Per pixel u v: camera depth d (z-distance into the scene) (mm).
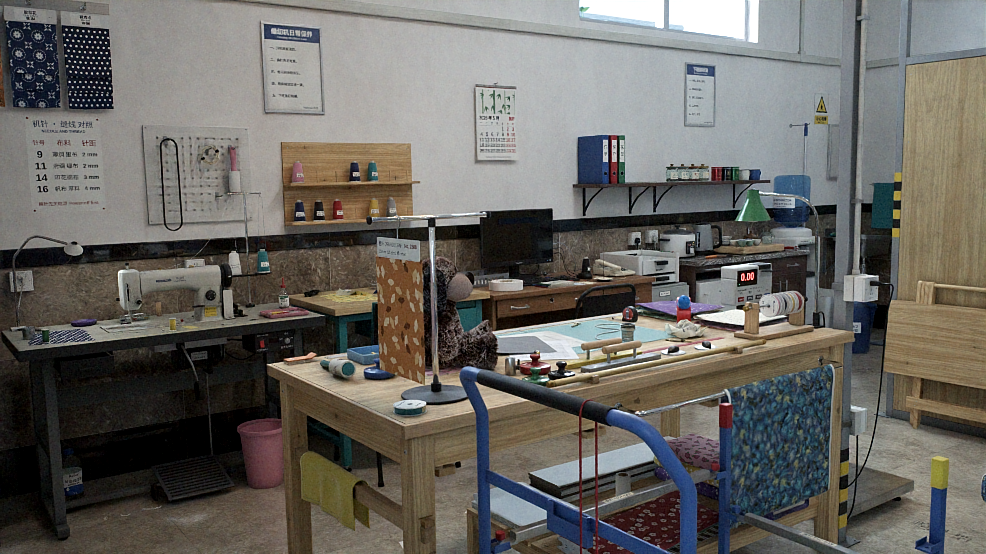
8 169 3646
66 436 3853
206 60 4091
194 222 4124
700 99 6144
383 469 4006
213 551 3144
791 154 6839
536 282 4830
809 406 2735
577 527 1616
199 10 4052
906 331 4500
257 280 4313
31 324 3731
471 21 4920
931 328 4393
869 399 5090
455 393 2165
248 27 4196
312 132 4438
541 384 2248
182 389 3883
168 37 3981
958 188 4307
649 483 3231
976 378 4214
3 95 3584
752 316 2855
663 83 5920
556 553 2644
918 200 4479
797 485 2727
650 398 2441
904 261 4568
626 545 1523
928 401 4410
